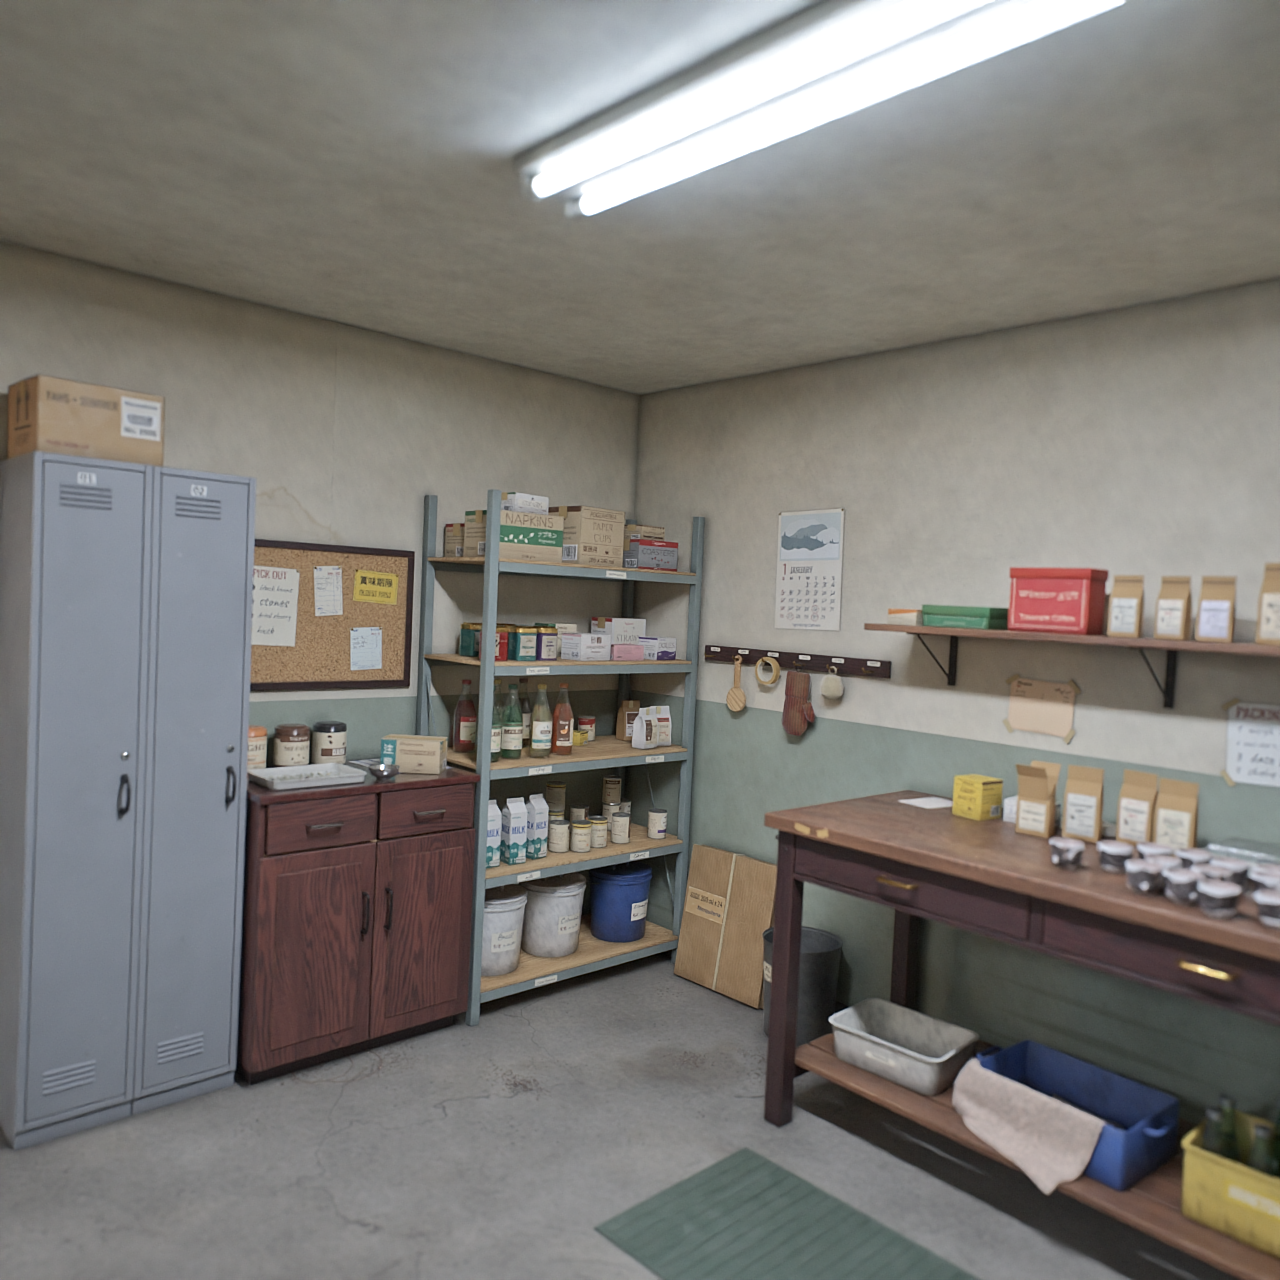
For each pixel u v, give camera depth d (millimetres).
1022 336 3143
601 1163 2692
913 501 3420
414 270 2866
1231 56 1628
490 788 4027
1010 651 3163
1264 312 2663
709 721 4111
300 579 3427
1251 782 2671
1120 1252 2440
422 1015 3343
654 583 4358
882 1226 2477
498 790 4054
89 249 2843
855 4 1475
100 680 2697
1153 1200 2338
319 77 1817
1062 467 3047
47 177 2348
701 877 4034
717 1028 3571
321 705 3522
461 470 3844
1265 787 2651
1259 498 2666
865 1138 2886
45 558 2594
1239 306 2705
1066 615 2774
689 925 4037
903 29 1441
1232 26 1549
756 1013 3718
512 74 1769
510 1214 2457
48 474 2587
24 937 2619
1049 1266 2372
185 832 2869
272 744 3414
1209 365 2756
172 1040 2884
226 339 3232
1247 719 2678
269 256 2813
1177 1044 2806
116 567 2705
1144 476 2875
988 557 3219
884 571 3502
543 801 3779
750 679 3951
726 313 3136
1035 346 3112
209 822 2912
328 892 3084
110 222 2617
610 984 3927
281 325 3347
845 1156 2786
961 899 2496
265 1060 2990
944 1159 2799
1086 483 2994
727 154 1855
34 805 2614
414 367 3684
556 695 4222
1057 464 3058
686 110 1747
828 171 2095
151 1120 2815
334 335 3472
